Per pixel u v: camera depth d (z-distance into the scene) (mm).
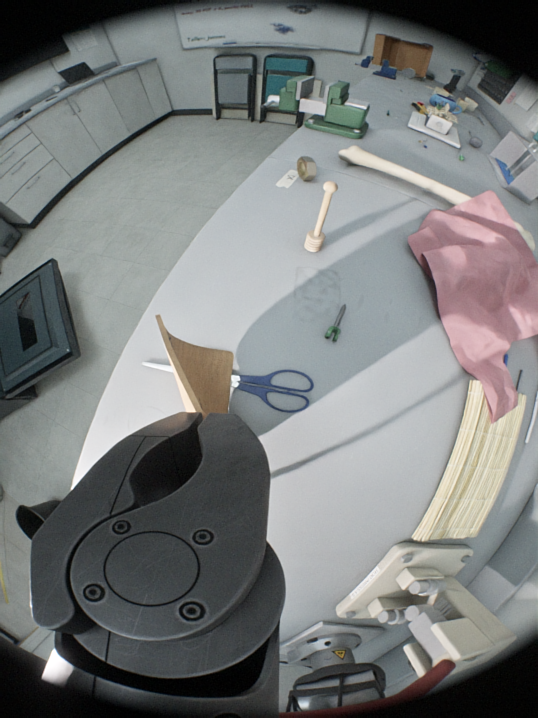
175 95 1320
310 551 212
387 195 281
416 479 222
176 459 104
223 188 1362
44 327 946
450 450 225
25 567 955
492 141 344
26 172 945
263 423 238
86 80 641
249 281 261
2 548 980
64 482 1093
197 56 770
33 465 1110
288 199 280
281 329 251
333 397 240
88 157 1308
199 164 1424
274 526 219
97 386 1176
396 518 215
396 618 135
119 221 1347
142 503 74
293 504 223
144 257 1286
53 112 690
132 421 241
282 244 267
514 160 257
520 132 264
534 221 279
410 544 199
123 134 1386
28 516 882
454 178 293
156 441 93
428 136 323
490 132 362
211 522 54
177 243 1293
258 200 280
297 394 237
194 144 1487
